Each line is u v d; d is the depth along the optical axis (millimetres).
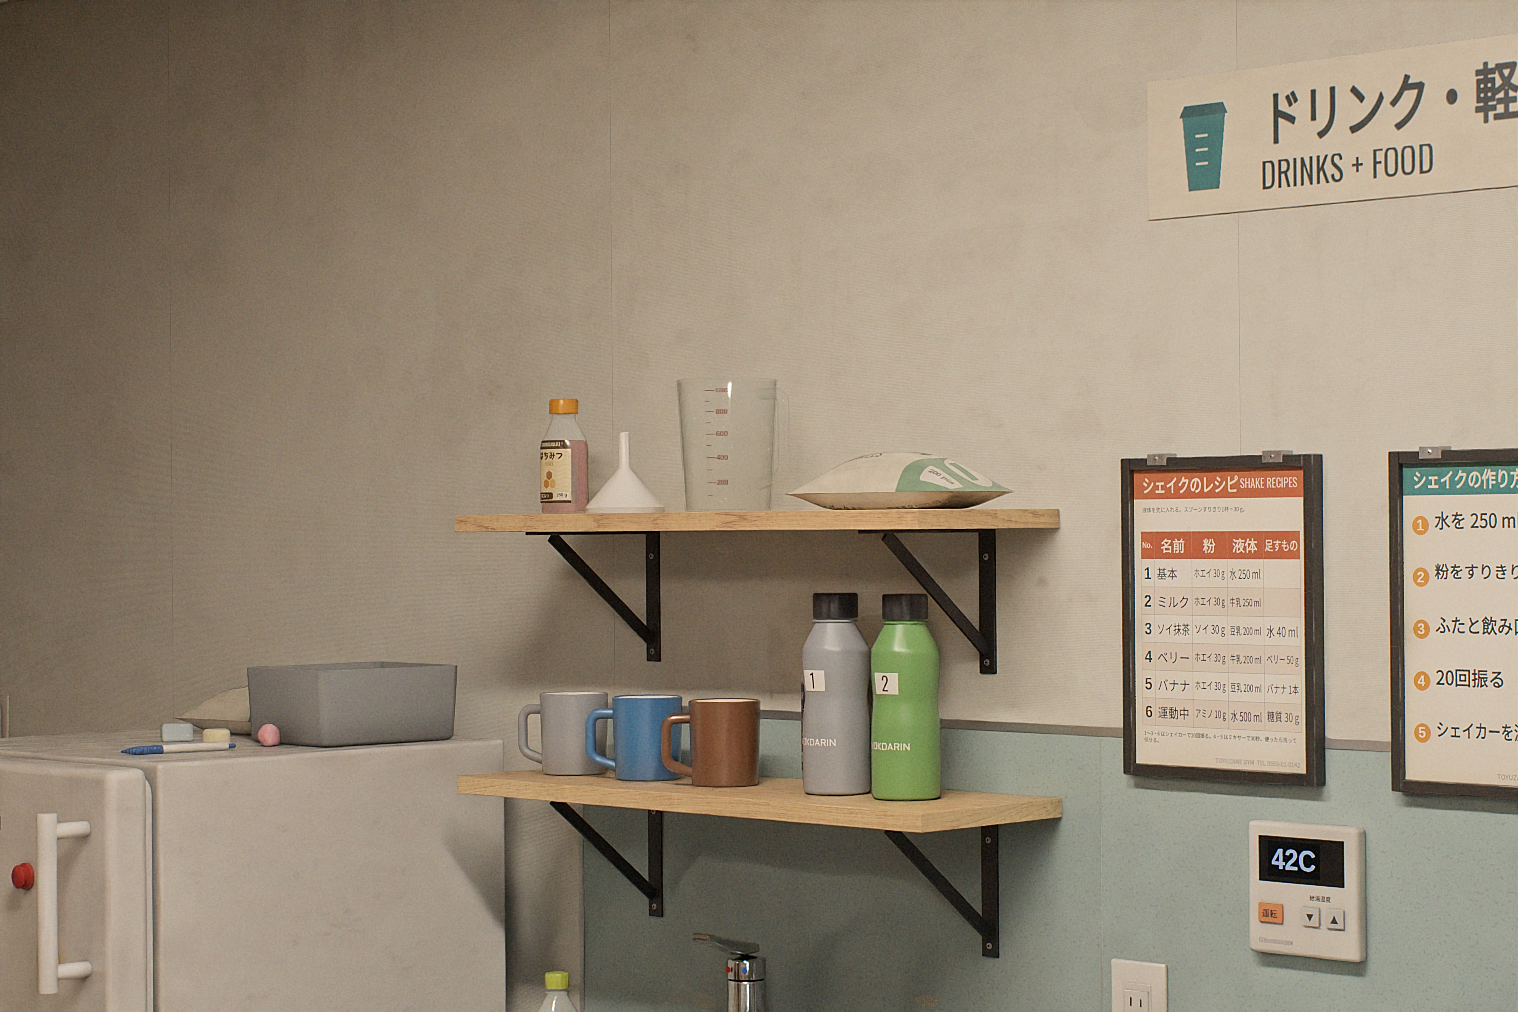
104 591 4517
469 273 3934
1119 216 3201
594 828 3770
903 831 3414
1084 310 3234
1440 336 2931
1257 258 3079
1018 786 3298
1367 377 2989
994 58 3319
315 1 4159
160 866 3438
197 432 4352
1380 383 2978
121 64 4483
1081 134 3236
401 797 3673
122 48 4481
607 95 3751
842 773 3298
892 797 3231
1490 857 2895
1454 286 2921
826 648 3301
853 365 3466
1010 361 3305
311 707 3671
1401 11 2961
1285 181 3051
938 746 3249
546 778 3561
